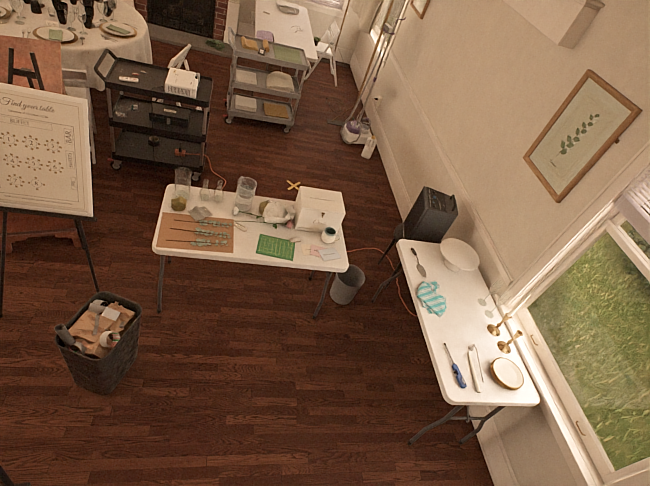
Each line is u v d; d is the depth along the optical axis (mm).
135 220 3480
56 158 2136
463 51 3761
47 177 2182
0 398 2339
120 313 2384
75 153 2137
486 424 2887
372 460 2646
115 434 2362
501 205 3017
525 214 2779
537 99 2804
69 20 3960
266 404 2707
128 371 2618
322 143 5151
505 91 3131
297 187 4394
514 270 2815
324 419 2743
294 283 3473
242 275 3383
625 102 2161
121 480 2225
